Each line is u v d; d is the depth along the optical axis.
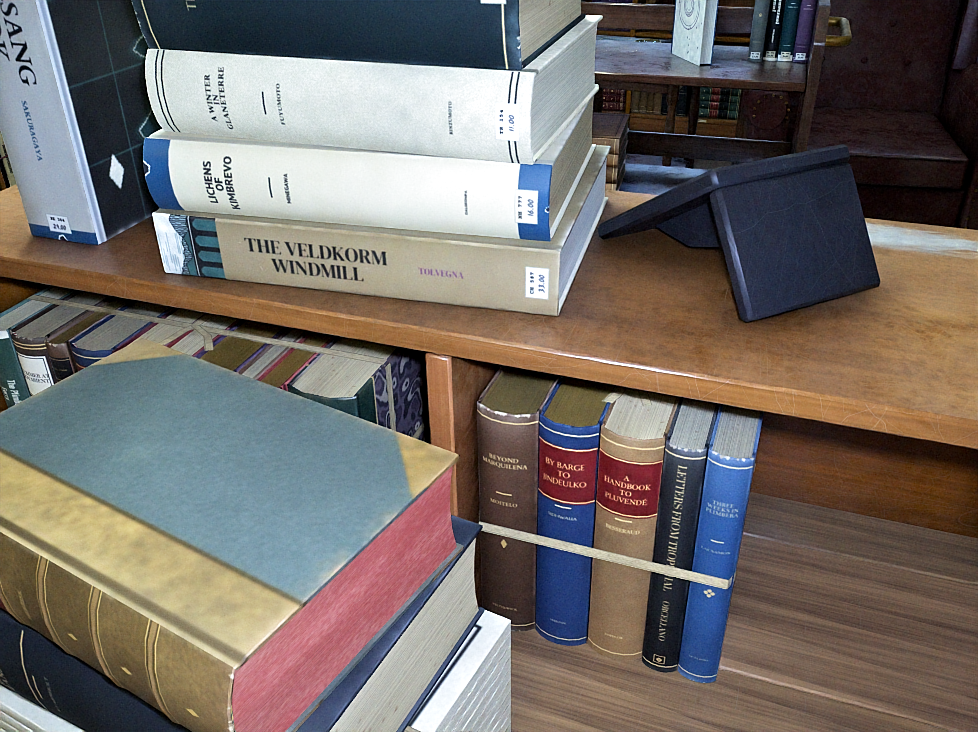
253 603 0.398
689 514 0.597
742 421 0.601
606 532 0.631
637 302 0.584
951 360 0.515
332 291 0.606
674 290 0.598
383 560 0.455
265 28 0.535
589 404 0.622
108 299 0.801
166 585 0.408
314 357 0.707
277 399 0.540
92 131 0.655
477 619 0.574
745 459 0.561
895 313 0.565
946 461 0.773
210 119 0.578
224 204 0.595
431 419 0.593
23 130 0.648
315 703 0.432
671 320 0.562
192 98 0.572
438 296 0.583
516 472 0.631
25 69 0.619
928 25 3.006
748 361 0.518
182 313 0.771
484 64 0.510
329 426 0.515
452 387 0.576
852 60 3.092
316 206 0.577
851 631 0.710
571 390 0.638
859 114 3.080
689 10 2.005
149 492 0.466
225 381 0.559
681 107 4.314
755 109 2.698
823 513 0.831
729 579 0.611
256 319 0.604
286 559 0.421
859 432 0.788
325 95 0.542
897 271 0.618
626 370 0.521
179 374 0.567
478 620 0.577
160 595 0.403
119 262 0.652
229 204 0.594
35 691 0.495
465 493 0.640
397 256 0.576
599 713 0.648
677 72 1.955
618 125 2.193
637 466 0.591
